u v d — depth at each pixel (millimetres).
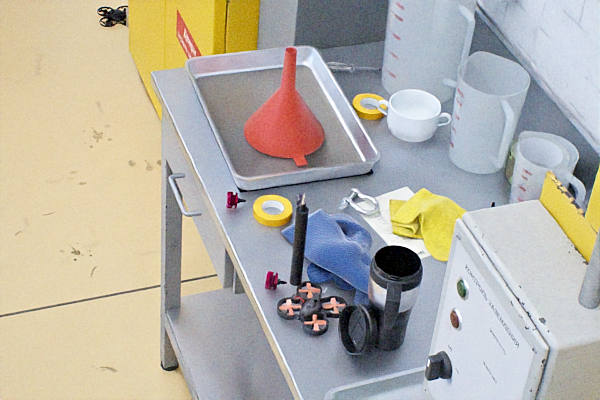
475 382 1151
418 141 2441
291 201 2268
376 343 1987
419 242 2207
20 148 3704
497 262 1089
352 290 2097
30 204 3509
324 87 2555
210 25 3020
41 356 3066
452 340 1186
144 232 3455
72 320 3170
